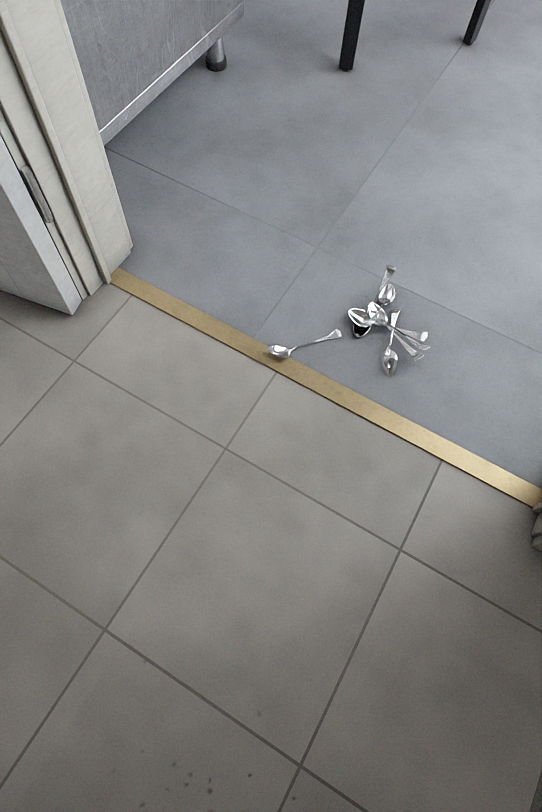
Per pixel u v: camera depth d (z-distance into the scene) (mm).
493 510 784
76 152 731
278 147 1109
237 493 783
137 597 716
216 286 947
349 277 965
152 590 720
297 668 685
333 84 1205
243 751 643
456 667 691
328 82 1208
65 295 857
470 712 669
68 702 660
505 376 885
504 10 1358
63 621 700
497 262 992
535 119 1175
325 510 776
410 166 1097
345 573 738
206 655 688
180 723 654
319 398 856
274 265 972
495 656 698
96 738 644
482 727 662
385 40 1285
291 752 644
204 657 687
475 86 1219
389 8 1345
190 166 1076
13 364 865
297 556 746
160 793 623
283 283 954
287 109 1162
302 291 948
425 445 823
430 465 812
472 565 748
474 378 881
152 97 1004
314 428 832
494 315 939
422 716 666
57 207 750
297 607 717
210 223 1011
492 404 861
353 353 895
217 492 783
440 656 696
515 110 1186
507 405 861
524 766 646
